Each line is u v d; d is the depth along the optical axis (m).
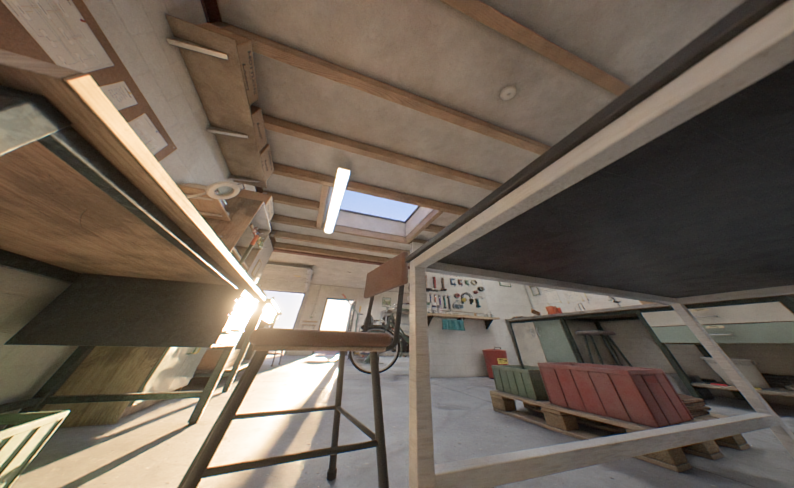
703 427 0.573
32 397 0.895
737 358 1.716
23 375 0.869
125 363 1.097
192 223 0.490
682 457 0.735
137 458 0.706
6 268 0.732
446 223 3.398
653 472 0.697
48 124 0.243
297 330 0.508
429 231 3.395
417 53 1.416
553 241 0.472
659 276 0.681
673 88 0.182
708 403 1.628
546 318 2.808
